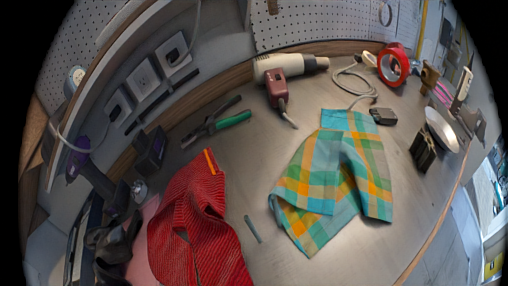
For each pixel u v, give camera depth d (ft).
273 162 0.894
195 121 1.321
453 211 2.296
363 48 1.345
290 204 0.755
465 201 2.055
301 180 0.775
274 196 0.529
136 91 0.893
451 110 0.653
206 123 1.170
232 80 1.351
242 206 0.819
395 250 0.532
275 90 1.004
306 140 0.844
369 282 0.522
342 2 0.869
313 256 0.640
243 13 0.846
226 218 0.810
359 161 0.677
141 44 0.707
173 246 0.781
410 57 1.407
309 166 0.800
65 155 0.527
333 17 1.022
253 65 1.113
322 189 0.720
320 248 0.639
